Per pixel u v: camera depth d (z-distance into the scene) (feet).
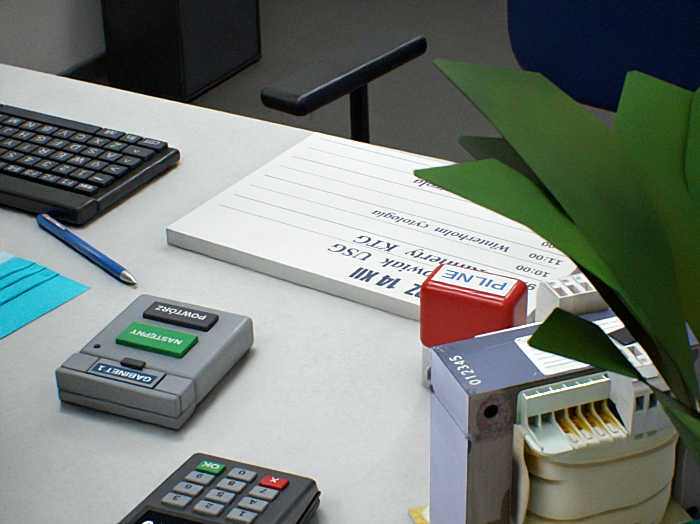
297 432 3.063
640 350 2.437
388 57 5.511
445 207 3.839
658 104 1.945
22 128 4.306
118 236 3.834
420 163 4.074
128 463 2.982
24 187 3.964
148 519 2.623
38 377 3.263
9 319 3.475
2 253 3.761
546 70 5.823
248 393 3.192
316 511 2.837
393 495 2.874
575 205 1.696
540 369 2.459
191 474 2.775
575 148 1.776
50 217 3.855
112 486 2.917
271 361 3.301
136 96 4.651
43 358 3.331
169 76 10.683
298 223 3.778
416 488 2.892
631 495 2.507
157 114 4.523
